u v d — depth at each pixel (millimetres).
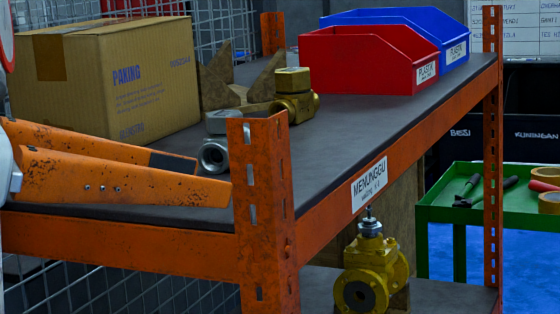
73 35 989
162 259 791
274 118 711
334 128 1098
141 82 1057
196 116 1186
